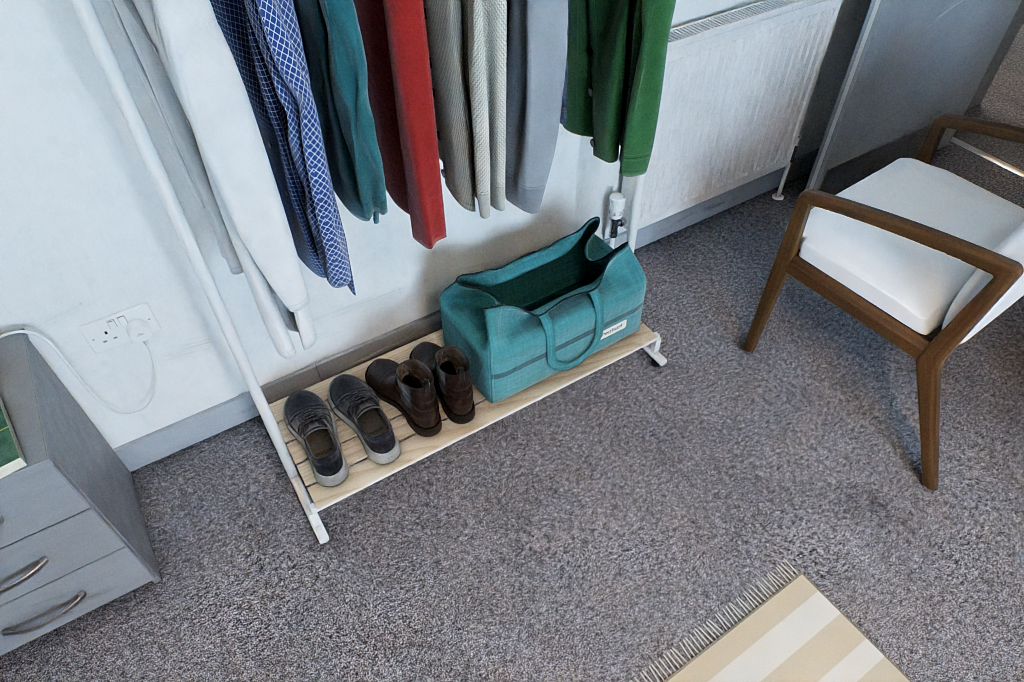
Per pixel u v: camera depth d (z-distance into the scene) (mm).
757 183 2584
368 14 1074
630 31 1261
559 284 2101
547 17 1046
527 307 2060
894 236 1700
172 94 1159
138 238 1466
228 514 1749
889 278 1637
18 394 1313
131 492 1734
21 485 1231
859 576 1615
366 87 960
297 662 1503
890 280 1634
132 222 1438
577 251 2048
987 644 1507
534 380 1829
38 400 1305
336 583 1622
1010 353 2077
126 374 1661
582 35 1341
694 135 2089
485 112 1102
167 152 1387
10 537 1291
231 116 884
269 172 964
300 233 1213
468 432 1758
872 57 2161
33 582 1392
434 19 1086
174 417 1821
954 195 1808
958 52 2423
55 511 1309
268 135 1155
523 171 1254
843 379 2019
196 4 783
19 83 1184
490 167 1213
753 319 2002
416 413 1688
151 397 1698
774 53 2047
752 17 1902
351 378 1816
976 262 1402
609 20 1271
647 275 2340
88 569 1452
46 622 1439
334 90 974
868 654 1491
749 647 1504
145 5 809
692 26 1874
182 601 1599
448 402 1734
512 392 1811
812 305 2230
